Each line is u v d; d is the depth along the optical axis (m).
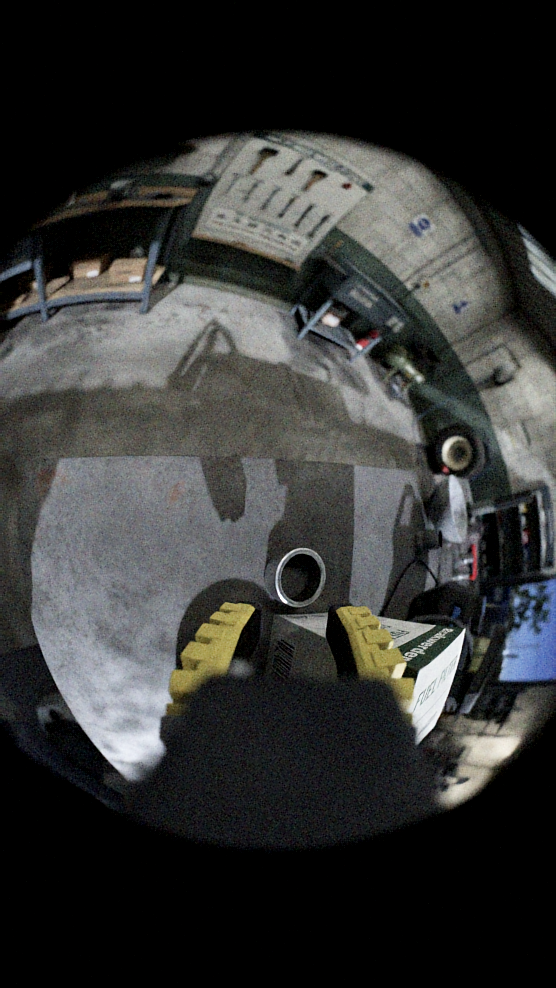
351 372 2.000
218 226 0.695
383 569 0.246
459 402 2.166
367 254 0.994
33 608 0.068
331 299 1.234
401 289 1.335
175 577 0.135
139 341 0.944
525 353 0.983
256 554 0.170
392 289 1.366
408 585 0.272
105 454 0.776
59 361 0.651
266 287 1.448
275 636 0.151
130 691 0.088
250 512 0.176
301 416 1.422
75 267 0.410
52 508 0.097
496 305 0.942
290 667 0.121
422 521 0.332
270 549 0.177
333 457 1.480
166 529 0.140
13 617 0.320
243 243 0.884
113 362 0.845
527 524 1.304
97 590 0.103
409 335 2.036
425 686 0.055
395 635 0.106
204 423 1.062
